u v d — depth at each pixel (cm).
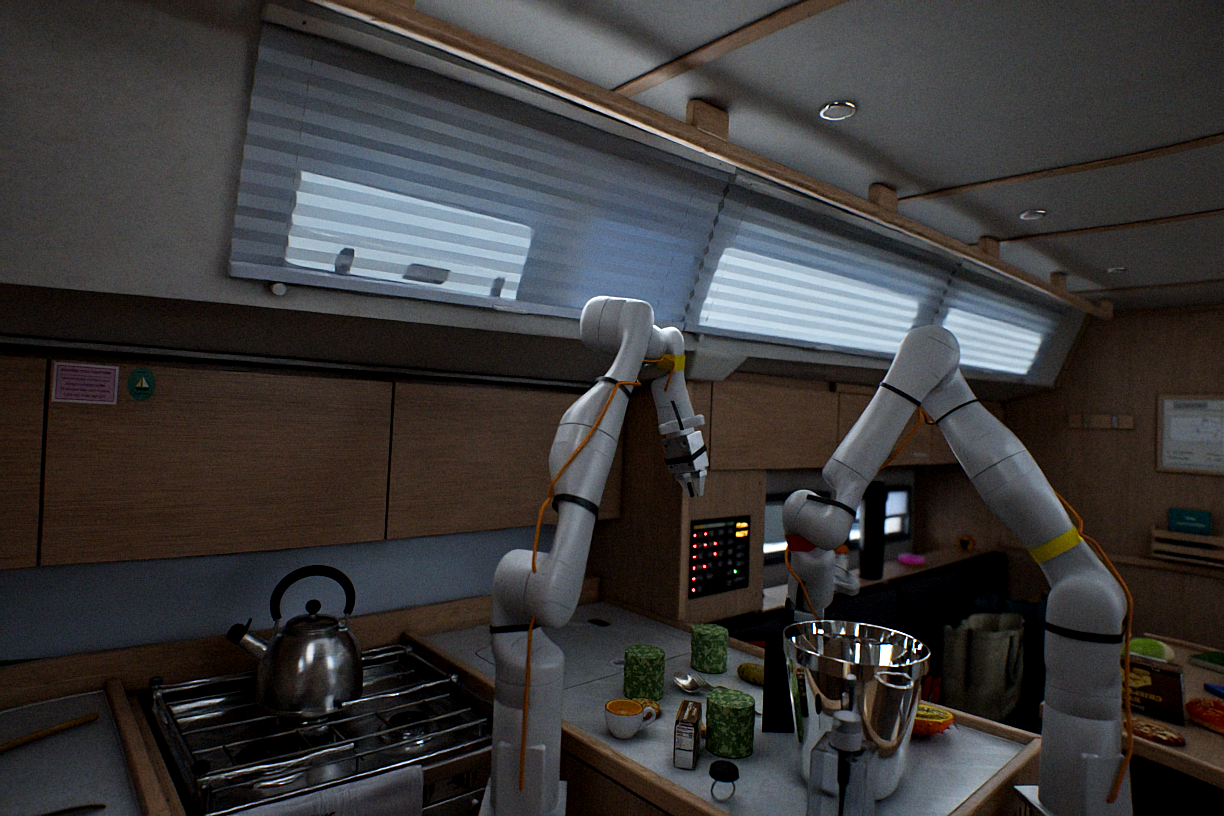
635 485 189.7
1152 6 85.3
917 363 107.1
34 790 90.7
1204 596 264.0
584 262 134.2
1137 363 284.0
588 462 95.7
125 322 109.5
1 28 77.3
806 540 111.3
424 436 153.8
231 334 120.9
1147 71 99.5
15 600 120.0
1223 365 263.0
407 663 156.5
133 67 84.5
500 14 94.9
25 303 97.0
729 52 102.4
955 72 103.7
